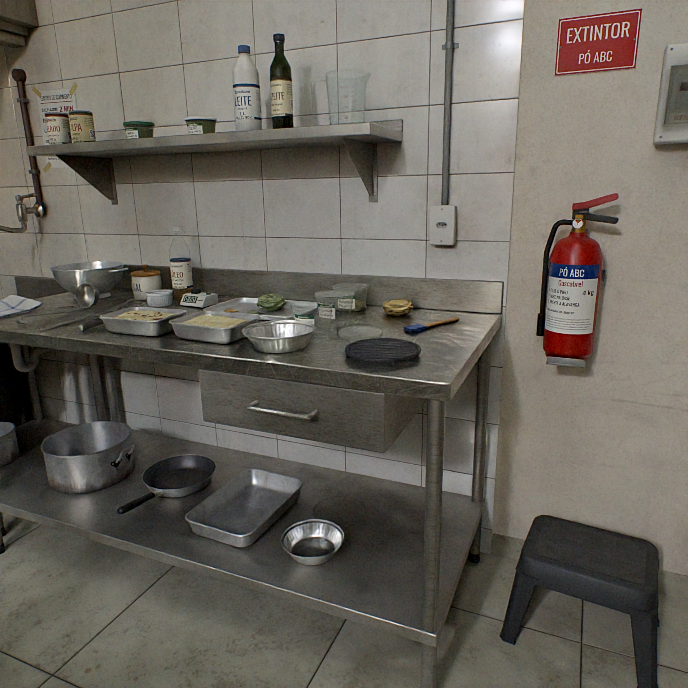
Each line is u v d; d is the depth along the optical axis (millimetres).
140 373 2406
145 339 1471
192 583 1827
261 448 2239
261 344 1310
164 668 1501
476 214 1668
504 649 1543
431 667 1332
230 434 2287
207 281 2106
